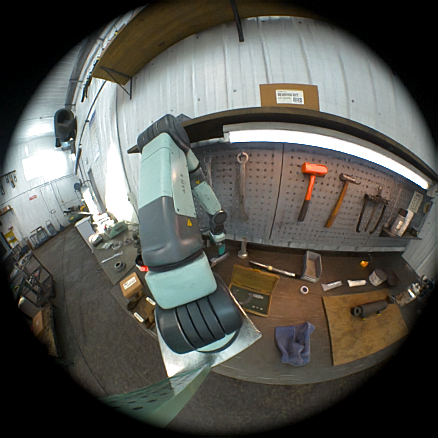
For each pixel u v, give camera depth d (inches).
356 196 13.08
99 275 43.91
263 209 22.74
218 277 5.97
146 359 14.14
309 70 6.21
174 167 5.66
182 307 4.03
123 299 14.15
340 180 15.07
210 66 11.32
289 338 8.68
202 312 3.95
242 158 19.06
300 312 12.18
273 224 23.56
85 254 57.43
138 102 19.25
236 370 5.85
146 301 14.91
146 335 23.30
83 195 34.95
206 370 2.98
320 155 13.54
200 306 4.18
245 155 18.60
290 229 22.58
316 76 6.61
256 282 17.84
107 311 26.15
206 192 12.99
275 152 16.56
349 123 4.82
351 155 10.56
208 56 9.62
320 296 13.46
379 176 8.50
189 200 6.46
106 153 36.30
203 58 10.03
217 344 4.29
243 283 18.86
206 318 3.77
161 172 4.95
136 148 15.62
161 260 3.88
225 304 4.36
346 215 15.67
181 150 7.28
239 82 12.65
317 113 6.08
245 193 22.43
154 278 3.63
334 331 6.46
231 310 4.19
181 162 6.74
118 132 26.03
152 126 5.64
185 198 6.03
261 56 7.68
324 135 7.76
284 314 12.74
